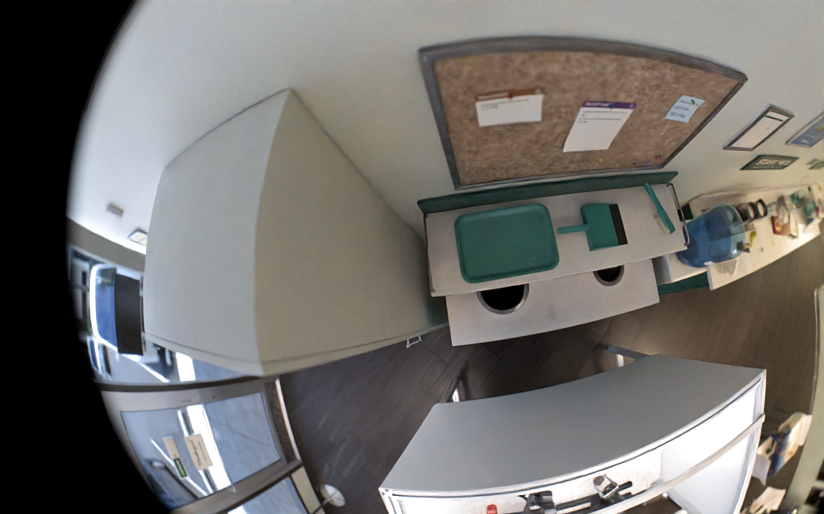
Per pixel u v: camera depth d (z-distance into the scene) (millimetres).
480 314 1259
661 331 2111
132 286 498
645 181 1047
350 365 2029
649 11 315
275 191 338
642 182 1054
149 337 214
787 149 819
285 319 321
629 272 1310
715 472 632
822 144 712
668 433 536
